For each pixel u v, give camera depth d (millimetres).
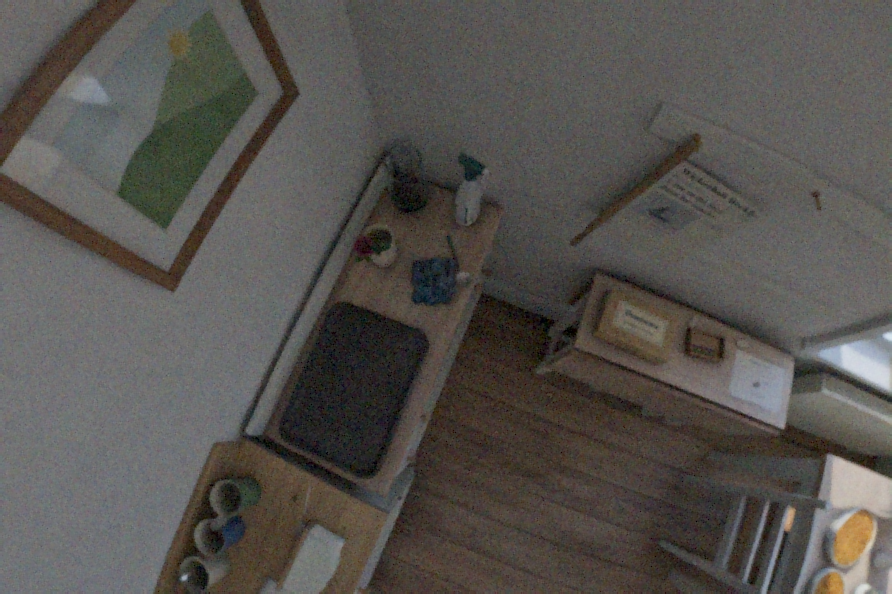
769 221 746
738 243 862
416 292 1089
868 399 1066
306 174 846
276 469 936
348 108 898
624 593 1520
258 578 851
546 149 890
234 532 836
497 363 1885
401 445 982
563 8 553
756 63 476
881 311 768
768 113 536
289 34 605
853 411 1108
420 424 1411
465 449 1769
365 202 1118
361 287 1118
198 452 798
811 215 665
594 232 1121
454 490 1715
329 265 1062
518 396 1832
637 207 879
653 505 1637
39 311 369
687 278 1111
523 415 1804
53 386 411
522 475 1720
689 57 528
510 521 1660
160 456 671
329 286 1096
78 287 416
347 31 756
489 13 617
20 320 347
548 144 871
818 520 923
